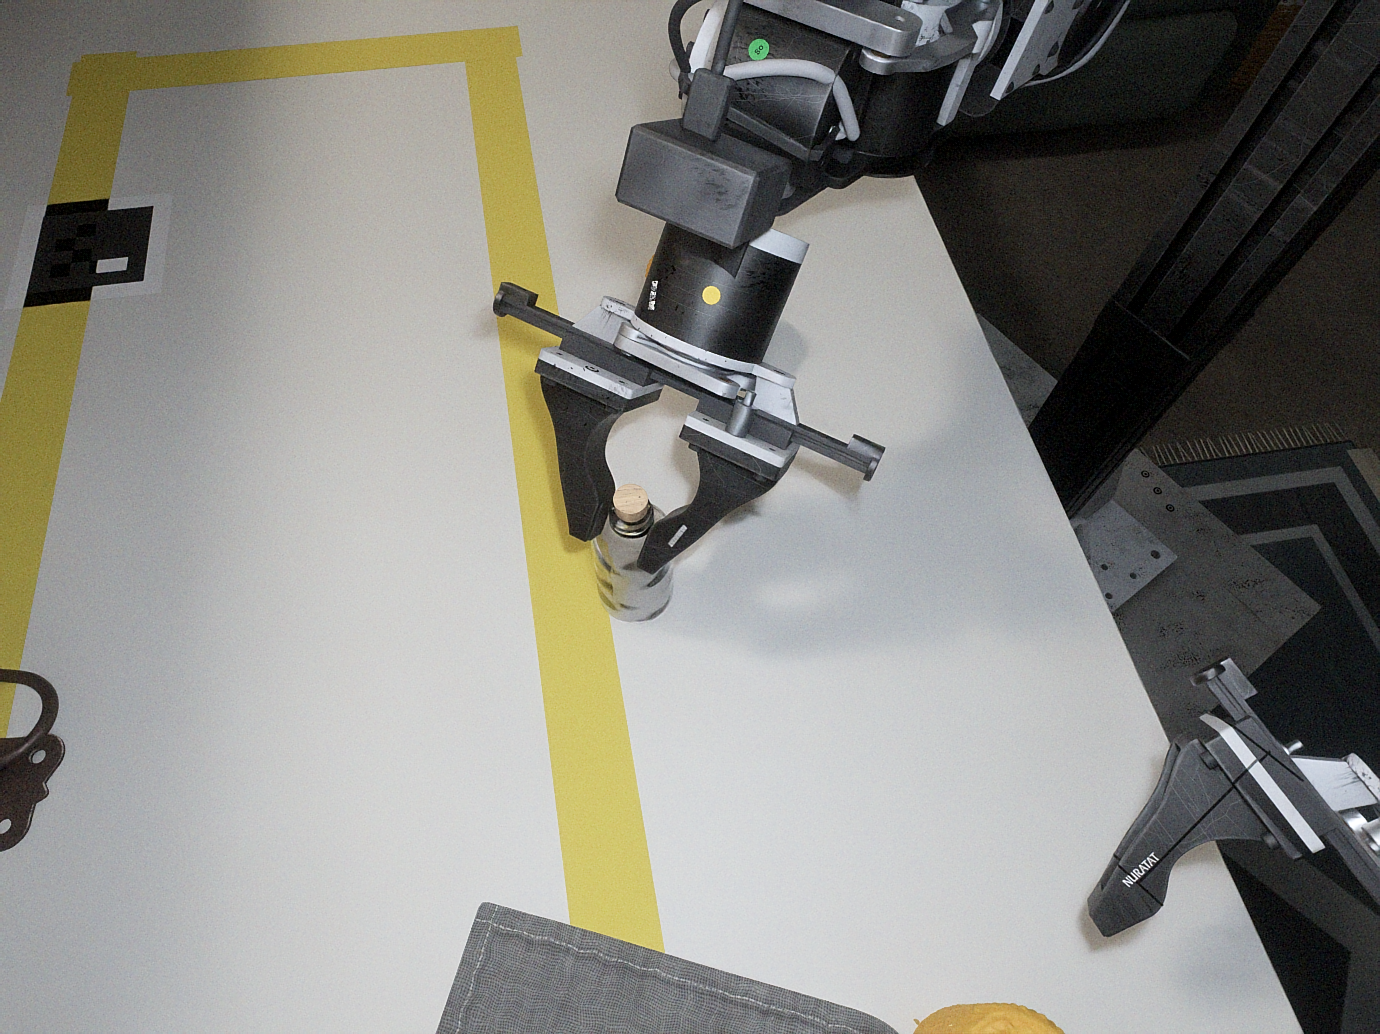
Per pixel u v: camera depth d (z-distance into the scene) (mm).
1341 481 1450
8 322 540
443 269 572
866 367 542
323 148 624
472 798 411
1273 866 1155
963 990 378
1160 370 543
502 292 370
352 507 484
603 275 573
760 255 319
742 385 364
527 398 523
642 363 359
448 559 471
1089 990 380
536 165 622
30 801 403
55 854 395
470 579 465
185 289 557
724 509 359
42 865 392
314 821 404
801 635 455
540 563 471
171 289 557
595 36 696
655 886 395
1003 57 403
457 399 522
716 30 301
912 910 393
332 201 599
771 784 418
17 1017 364
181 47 673
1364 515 1420
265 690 433
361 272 568
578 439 369
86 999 368
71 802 406
